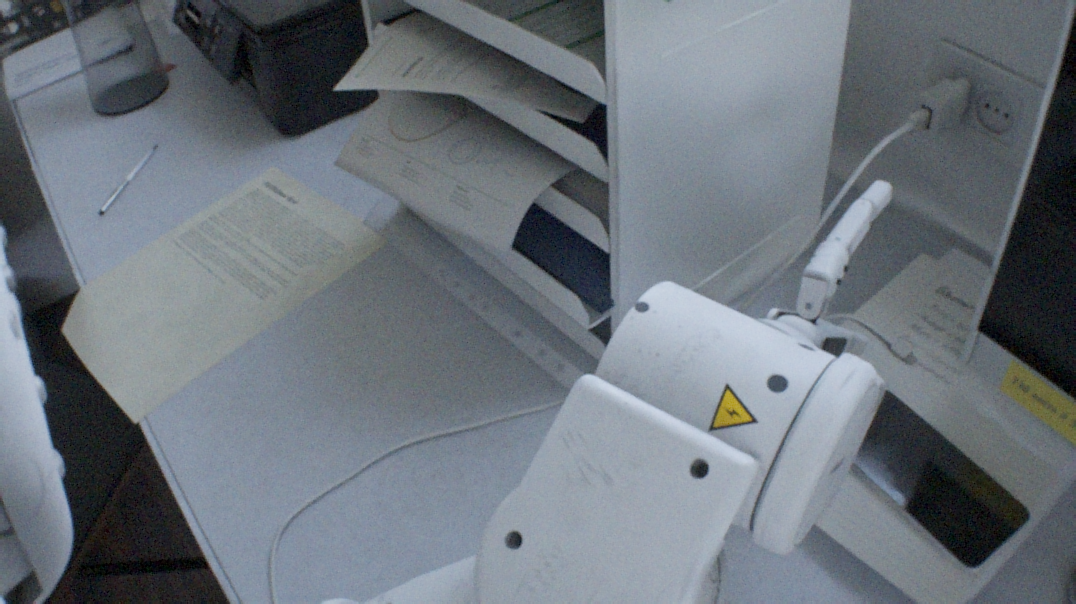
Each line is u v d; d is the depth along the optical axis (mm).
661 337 338
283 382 724
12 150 1754
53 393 1142
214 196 929
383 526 616
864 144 836
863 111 817
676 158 598
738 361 326
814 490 305
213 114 1063
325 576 588
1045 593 534
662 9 513
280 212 897
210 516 628
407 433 678
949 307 711
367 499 634
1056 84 445
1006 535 539
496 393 702
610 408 317
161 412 705
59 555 256
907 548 551
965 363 603
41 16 1321
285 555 601
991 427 616
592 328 715
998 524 546
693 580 291
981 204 748
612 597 297
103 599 1404
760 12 575
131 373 740
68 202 948
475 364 726
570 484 314
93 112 1102
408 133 720
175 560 1249
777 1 583
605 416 316
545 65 571
